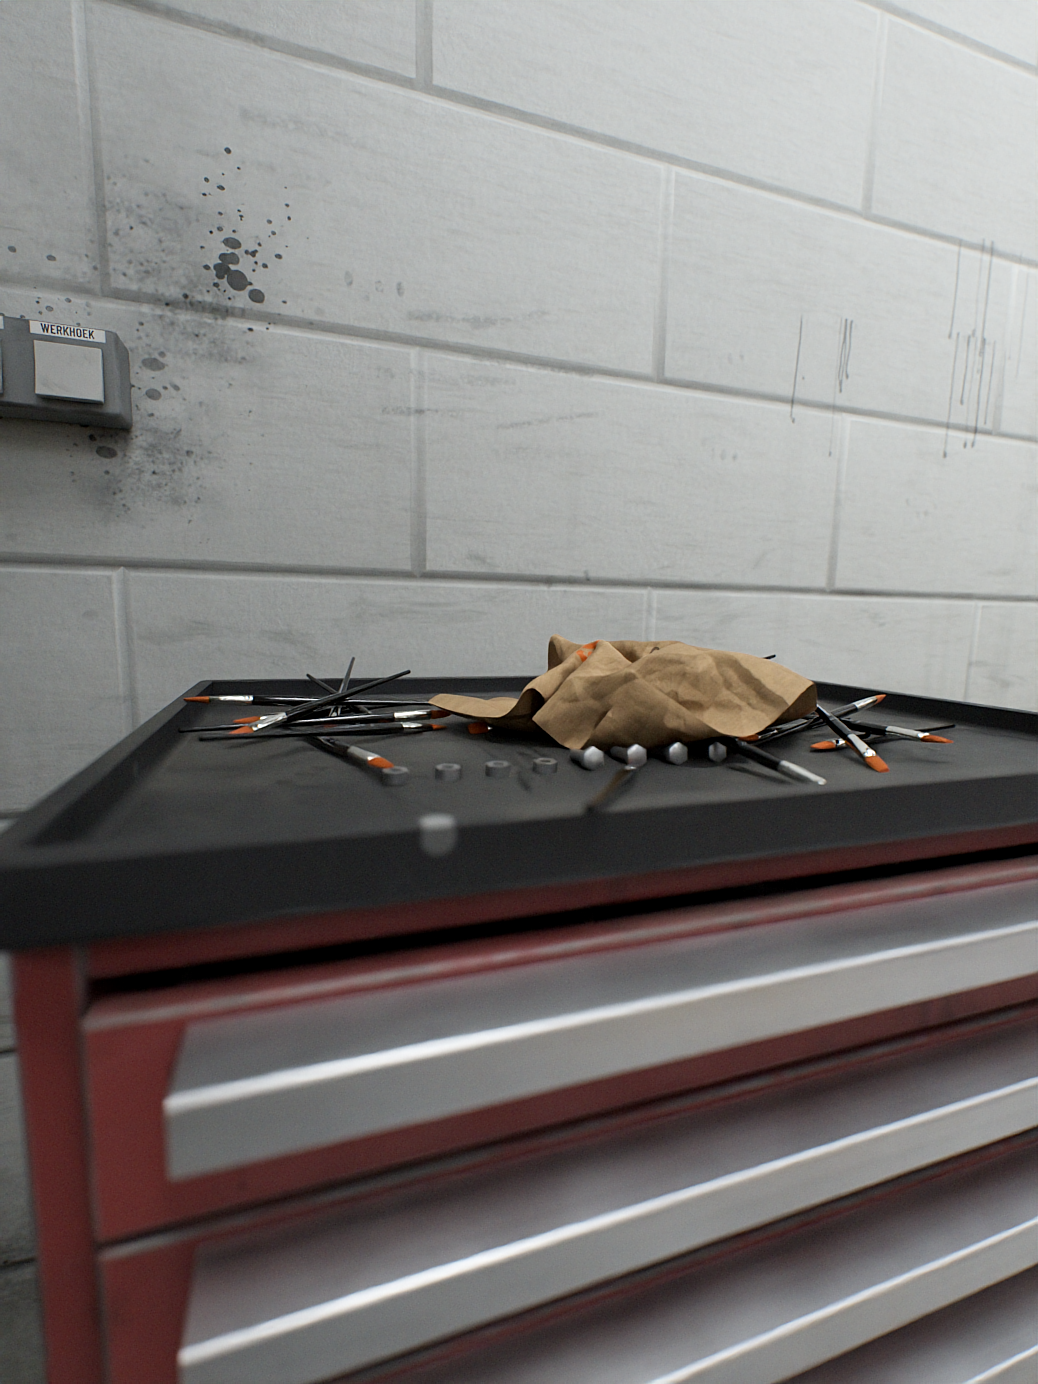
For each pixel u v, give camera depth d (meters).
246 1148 0.177
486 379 0.711
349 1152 0.224
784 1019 0.237
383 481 0.690
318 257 0.641
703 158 0.759
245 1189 0.214
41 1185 0.210
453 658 0.741
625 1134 0.260
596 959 0.243
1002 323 0.944
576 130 0.708
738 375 0.813
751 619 0.869
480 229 0.688
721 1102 0.278
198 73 0.589
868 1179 0.265
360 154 0.641
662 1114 0.268
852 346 0.863
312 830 0.208
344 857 0.208
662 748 0.414
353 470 0.678
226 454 0.637
